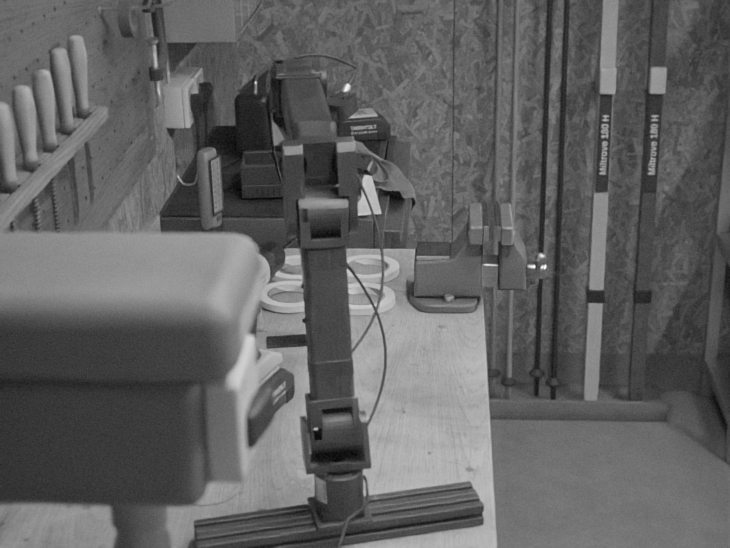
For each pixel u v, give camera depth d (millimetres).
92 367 791
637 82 3485
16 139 1645
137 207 2399
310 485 1700
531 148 3576
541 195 3556
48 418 823
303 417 1549
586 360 3655
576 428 3636
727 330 3750
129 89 2222
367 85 3537
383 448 1786
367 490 1569
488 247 3698
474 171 3612
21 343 787
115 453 830
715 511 3233
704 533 3144
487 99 3530
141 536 902
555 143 3566
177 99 2613
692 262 3676
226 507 1655
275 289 2291
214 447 841
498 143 3510
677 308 3734
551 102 3522
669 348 3784
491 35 3461
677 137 3537
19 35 1654
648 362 3807
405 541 1576
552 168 3594
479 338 2111
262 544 1541
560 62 3477
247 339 887
